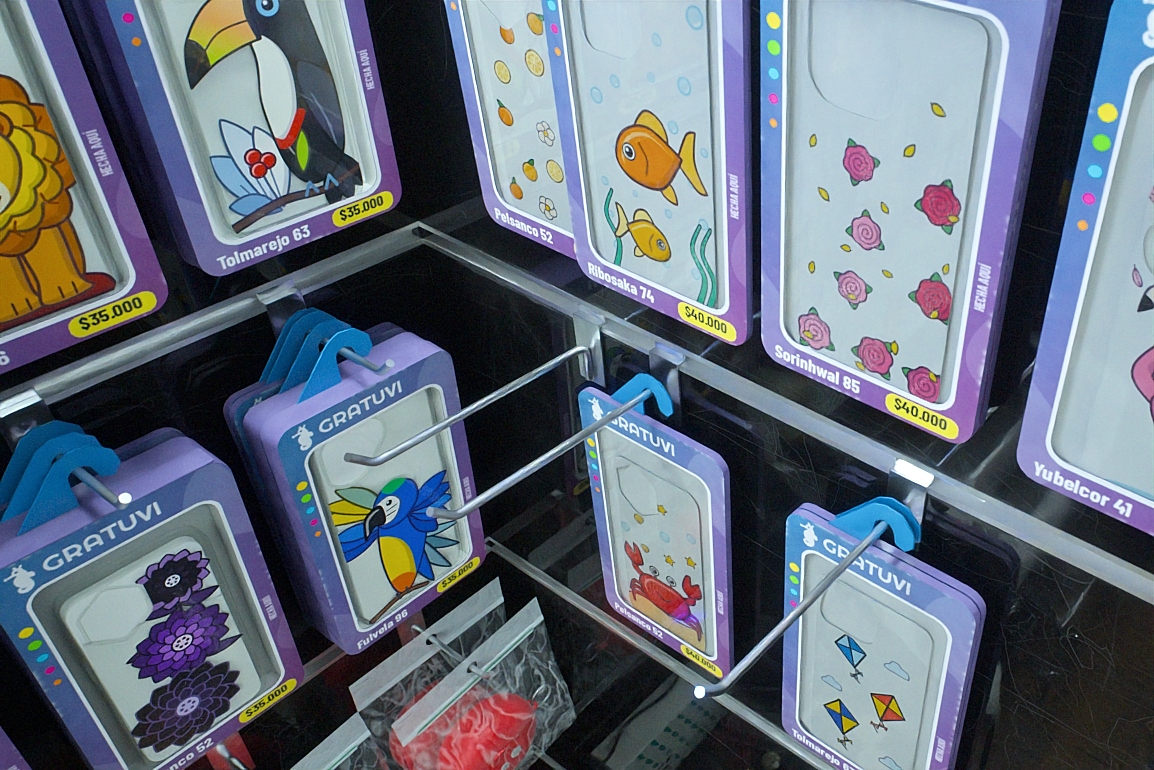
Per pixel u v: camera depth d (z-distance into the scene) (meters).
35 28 0.403
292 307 0.609
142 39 0.444
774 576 0.616
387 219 0.642
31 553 0.483
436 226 0.651
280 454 0.566
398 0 0.561
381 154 0.563
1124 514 0.405
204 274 0.562
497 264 0.648
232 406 0.582
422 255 0.674
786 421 0.538
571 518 0.735
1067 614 0.483
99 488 0.488
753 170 0.465
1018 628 0.508
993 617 0.515
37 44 0.406
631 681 0.808
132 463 0.536
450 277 0.672
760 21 0.423
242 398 0.584
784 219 0.435
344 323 0.602
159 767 0.602
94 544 0.506
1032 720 0.536
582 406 0.617
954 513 0.495
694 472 0.580
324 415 0.578
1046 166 0.377
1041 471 0.419
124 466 0.534
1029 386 0.431
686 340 0.555
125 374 0.548
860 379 0.456
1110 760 0.515
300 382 0.595
